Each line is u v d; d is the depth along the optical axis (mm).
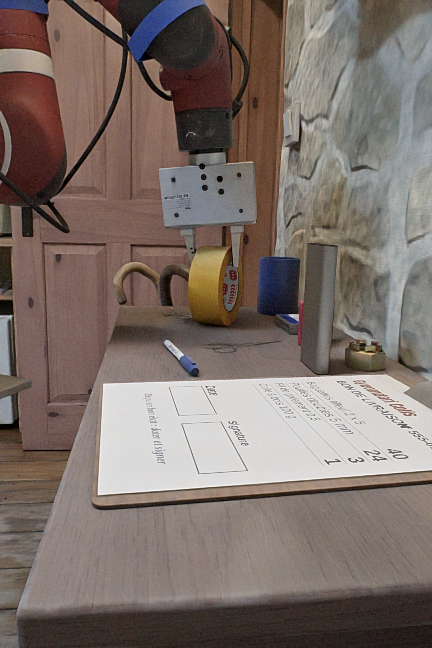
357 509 292
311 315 571
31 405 2078
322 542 260
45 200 770
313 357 564
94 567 236
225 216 751
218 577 232
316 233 964
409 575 236
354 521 280
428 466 338
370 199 733
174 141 1937
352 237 791
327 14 902
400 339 628
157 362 591
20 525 1600
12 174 657
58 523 270
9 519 1631
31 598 216
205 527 271
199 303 772
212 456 345
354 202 781
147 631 217
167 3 556
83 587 223
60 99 1873
